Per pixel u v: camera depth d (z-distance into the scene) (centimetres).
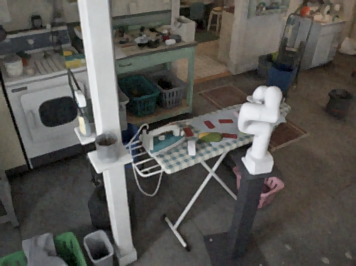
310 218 250.5
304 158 313.3
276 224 245.2
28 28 291.0
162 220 246.0
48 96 255.4
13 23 281.9
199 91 423.3
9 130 254.2
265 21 448.1
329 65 514.4
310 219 249.6
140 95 351.0
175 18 329.5
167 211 253.6
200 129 197.3
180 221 235.4
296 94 425.2
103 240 209.2
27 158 301.2
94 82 132.9
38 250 186.9
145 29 352.7
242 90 428.3
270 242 231.3
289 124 362.8
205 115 210.9
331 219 249.8
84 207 254.1
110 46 127.7
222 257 218.9
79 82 264.3
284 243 230.7
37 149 278.4
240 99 407.9
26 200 257.5
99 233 206.1
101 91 136.3
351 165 305.8
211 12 607.5
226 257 219.0
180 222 244.9
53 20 299.3
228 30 470.6
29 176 281.0
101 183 277.2
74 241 196.9
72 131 284.3
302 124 364.4
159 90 354.8
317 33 453.7
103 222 231.5
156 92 338.1
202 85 438.1
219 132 195.3
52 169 289.7
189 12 606.6
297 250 225.7
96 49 125.2
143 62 305.2
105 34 124.0
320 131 353.6
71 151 299.1
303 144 332.5
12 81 237.3
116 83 142.9
